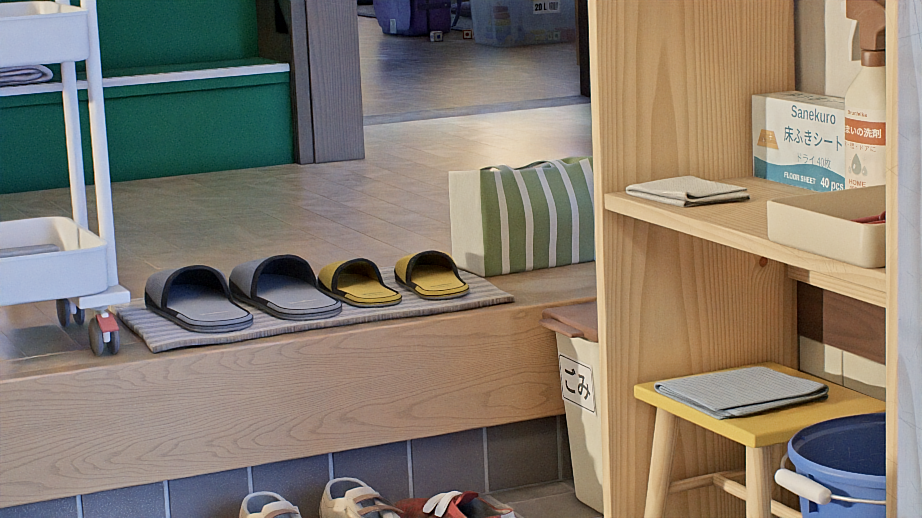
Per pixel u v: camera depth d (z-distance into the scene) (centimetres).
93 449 254.5
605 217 247.0
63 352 261.6
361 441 269.7
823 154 238.5
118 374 254.2
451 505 256.1
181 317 267.9
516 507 275.3
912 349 193.4
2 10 270.8
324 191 380.5
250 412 262.4
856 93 226.9
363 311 273.0
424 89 541.3
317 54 411.8
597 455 268.1
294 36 409.5
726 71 250.6
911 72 188.0
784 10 252.5
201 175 407.0
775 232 209.8
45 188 397.2
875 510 207.0
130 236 342.5
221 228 346.3
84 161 399.5
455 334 272.7
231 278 285.9
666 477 251.3
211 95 408.0
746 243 216.7
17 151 393.8
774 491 260.0
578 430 272.1
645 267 250.5
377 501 255.0
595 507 271.6
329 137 415.9
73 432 253.1
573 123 460.3
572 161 312.1
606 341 250.0
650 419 254.5
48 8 270.2
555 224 299.2
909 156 189.5
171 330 266.7
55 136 396.3
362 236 333.1
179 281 288.4
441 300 277.7
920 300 192.8
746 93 252.3
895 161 189.3
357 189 381.1
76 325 276.8
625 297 250.0
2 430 249.3
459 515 254.3
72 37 248.6
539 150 420.8
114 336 257.1
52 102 394.2
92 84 255.8
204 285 287.8
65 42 248.3
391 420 271.0
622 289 249.7
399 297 276.4
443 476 277.9
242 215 358.2
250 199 375.1
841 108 234.9
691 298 254.0
